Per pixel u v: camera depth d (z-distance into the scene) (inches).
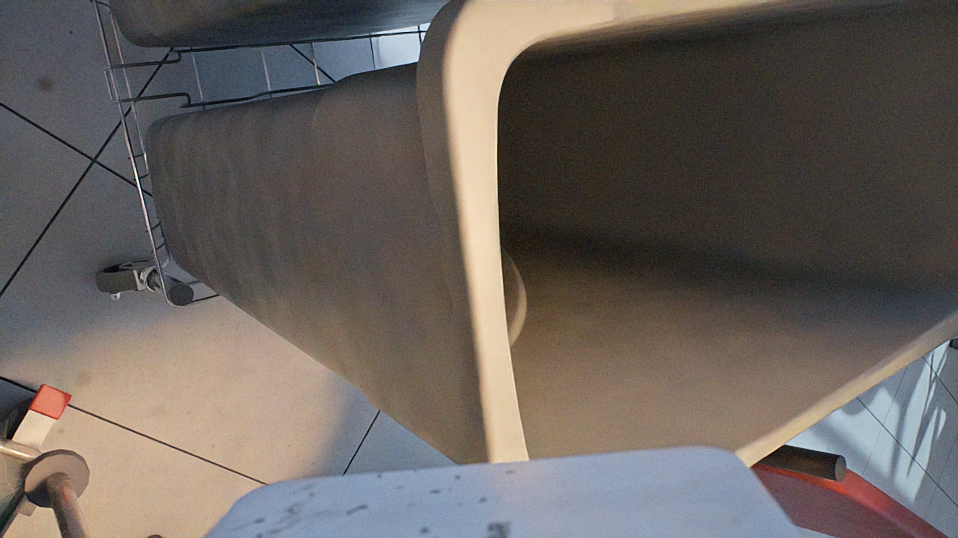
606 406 19.53
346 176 16.41
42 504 32.91
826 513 29.79
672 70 30.35
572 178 36.88
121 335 40.89
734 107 28.75
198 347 43.46
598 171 35.38
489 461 12.45
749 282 27.43
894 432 99.54
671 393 19.94
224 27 25.83
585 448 17.41
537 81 36.75
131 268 37.93
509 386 12.35
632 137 33.23
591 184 35.91
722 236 30.41
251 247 23.79
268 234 21.91
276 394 46.75
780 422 17.86
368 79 15.92
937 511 112.10
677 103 30.77
